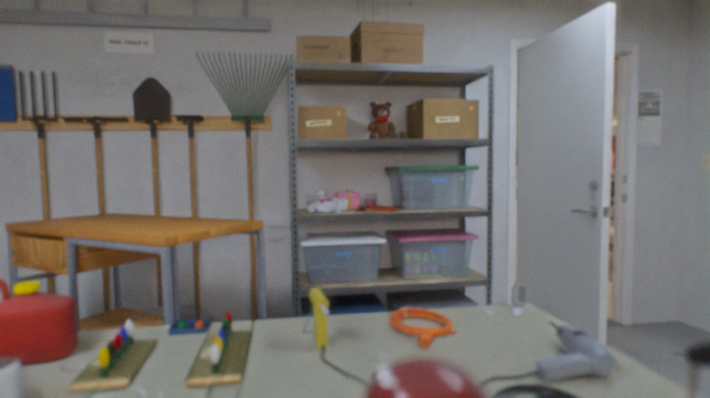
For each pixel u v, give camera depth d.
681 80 3.357
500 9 3.105
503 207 3.209
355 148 3.009
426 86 3.063
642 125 3.332
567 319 2.664
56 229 1.793
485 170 3.169
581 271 2.526
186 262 2.900
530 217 3.040
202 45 2.825
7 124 2.667
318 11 2.919
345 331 1.282
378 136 2.757
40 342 1.081
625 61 3.328
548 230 2.835
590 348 0.981
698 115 3.283
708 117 3.206
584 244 2.495
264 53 2.885
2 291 1.101
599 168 2.361
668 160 3.386
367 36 2.621
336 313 2.656
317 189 2.997
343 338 1.229
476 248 3.199
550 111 2.783
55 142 2.734
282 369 1.042
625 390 0.923
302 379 0.991
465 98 3.077
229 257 2.940
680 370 2.645
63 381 0.996
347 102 2.988
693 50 3.310
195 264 2.842
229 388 0.954
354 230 3.055
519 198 3.177
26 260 1.913
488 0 3.088
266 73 2.896
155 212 2.784
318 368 1.045
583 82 2.471
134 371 1.014
